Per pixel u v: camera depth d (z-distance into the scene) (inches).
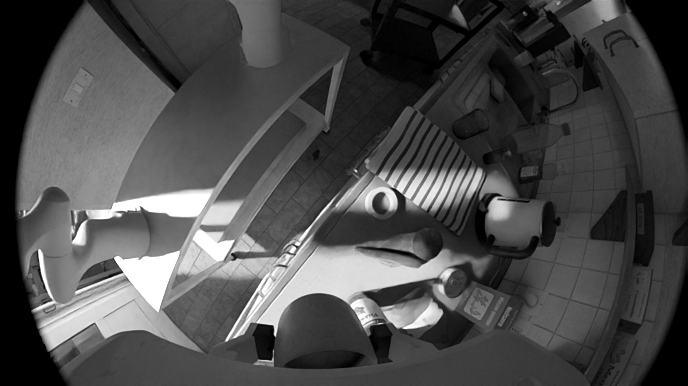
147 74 12.41
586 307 7.37
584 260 10.27
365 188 17.23
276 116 19.20
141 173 14.01
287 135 37.37
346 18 53.29
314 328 3.29
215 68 16.17
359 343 3.21
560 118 22.39
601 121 11.54
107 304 17.20
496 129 21.82
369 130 54.46
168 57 22.75
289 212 49.43
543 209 12.33
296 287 15.74
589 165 13.55
